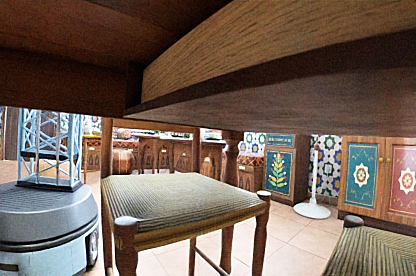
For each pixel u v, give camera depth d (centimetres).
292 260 96.2
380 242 22.8
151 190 48.6
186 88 16.5
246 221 151.2
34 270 46.0
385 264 17.6
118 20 23.2
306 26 11.2
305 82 8.5
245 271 88.0
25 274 43.7
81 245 64.2
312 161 213.7
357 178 138.0
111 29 25.4
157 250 99.9
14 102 28.4
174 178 65.1
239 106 16.9
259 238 48.4
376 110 11.8
